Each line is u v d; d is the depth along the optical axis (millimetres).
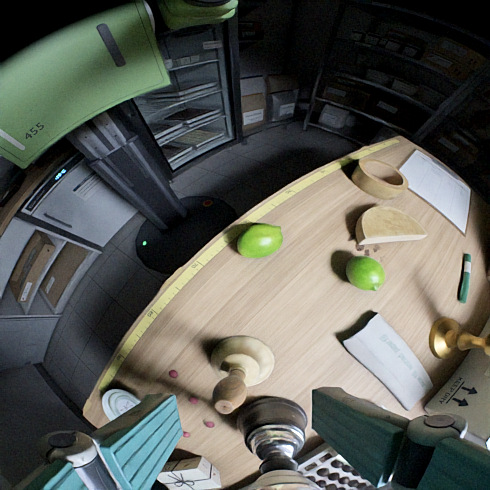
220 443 307
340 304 299
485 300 316
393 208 265
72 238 776
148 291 1146
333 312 299
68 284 1015
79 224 704
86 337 1139
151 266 890
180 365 294
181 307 288
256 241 240
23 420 566
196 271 285
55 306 1015
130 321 1153
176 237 884
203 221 885
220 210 884
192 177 1088
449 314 311
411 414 322
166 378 295
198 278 287
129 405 286
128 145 243
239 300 292
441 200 290
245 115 700
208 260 284
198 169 1082
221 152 1072
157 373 293
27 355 872
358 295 300
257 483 135
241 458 311
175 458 306
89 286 1113
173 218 810
